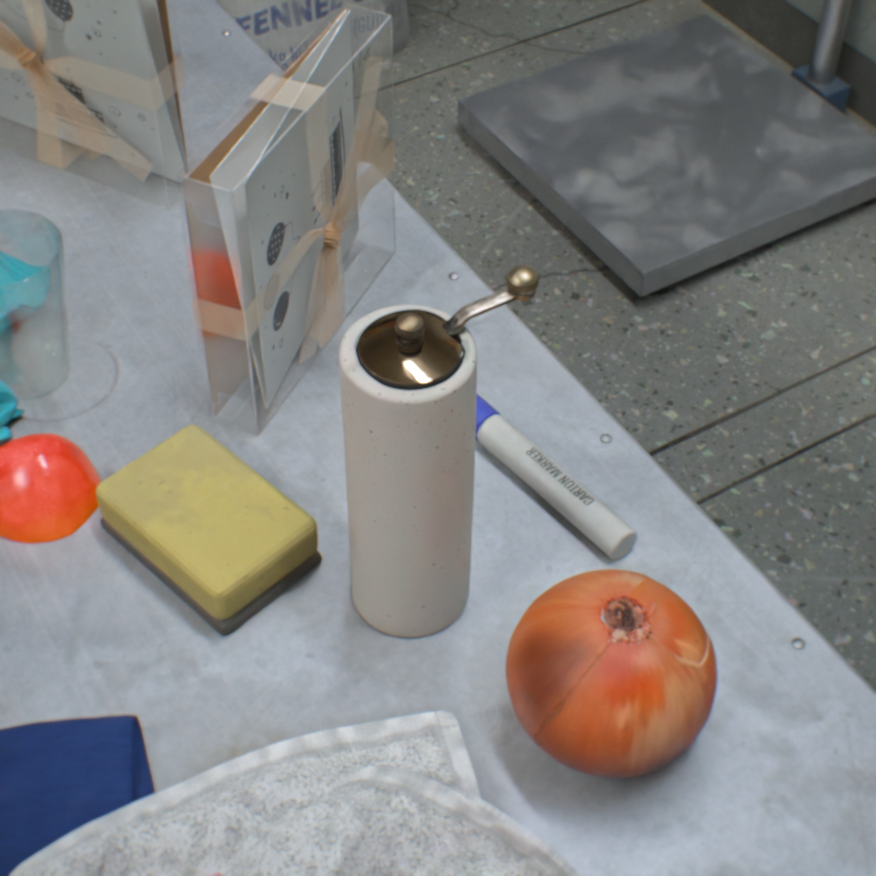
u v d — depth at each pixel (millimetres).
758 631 684
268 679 662
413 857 583
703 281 2084
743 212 2074
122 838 577
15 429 766
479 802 584
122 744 626
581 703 586
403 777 586
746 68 2322
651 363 1968
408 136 2312
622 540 701
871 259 2121
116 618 684
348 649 674
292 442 761
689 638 600
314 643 676
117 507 692
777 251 2131
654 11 2573
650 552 715
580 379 1945
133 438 762
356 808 573
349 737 635
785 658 674
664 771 633
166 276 850
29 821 606
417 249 869
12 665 666
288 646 675
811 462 1849
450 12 2564
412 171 2251
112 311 828
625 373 1954
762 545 1756
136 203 895
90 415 773
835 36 2242
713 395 1928
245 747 638
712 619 688
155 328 819
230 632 679
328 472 748
